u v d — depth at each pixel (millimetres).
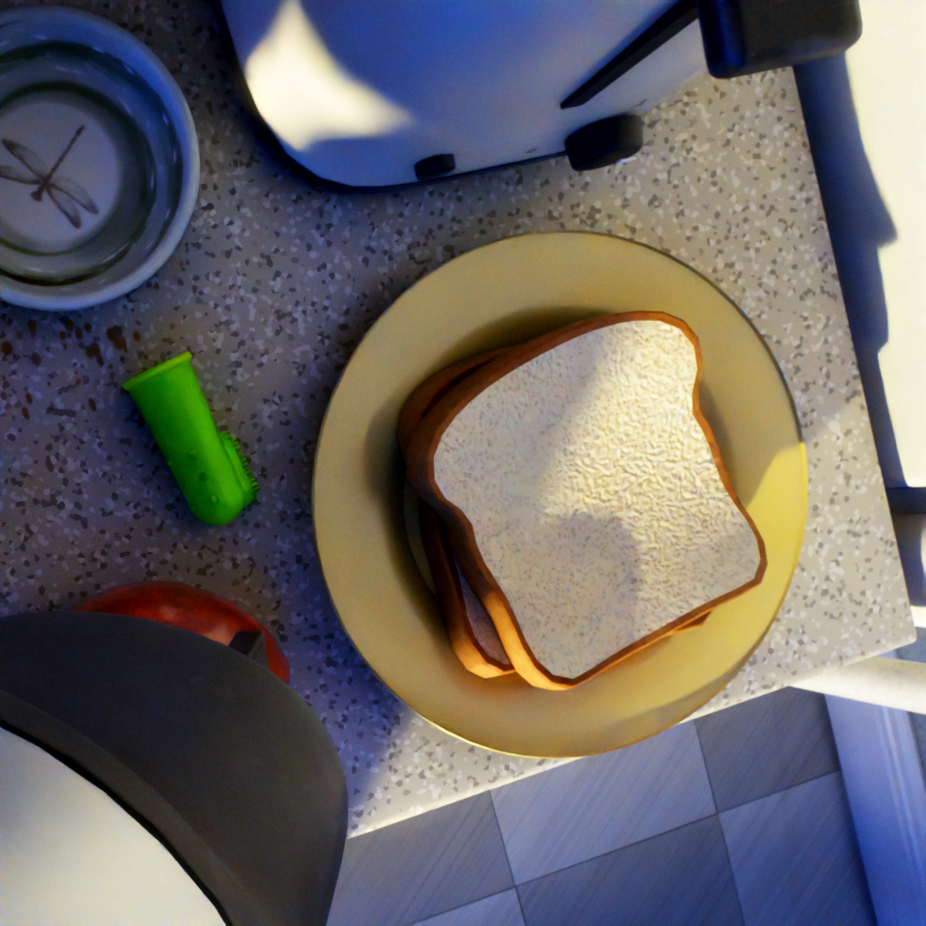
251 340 371
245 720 117
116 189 352
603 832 1403
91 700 110
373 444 363
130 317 364
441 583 372
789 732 1433
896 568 415
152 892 78
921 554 420
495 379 346
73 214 350
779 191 397
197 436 348
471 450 348
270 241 369
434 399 353
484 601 362
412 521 379
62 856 74
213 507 354
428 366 365
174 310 366
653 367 355
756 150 394
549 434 356
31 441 362
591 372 354
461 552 359
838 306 403
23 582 365
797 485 386
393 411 364
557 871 1398
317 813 115
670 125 388
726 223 394
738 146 393
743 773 1427
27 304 336
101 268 349
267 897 96
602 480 361
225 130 364
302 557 379
